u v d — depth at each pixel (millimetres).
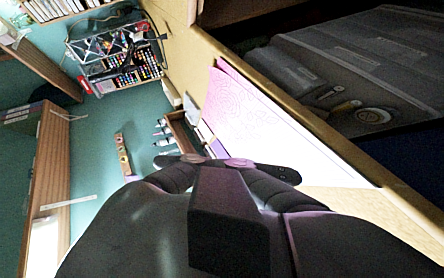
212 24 487
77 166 907
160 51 773
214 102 416
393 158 345
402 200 138
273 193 74
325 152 180
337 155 169
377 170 151
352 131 347
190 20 366
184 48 463
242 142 363
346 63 311
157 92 1102
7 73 1040
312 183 218
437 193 306
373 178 151
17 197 879
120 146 869
